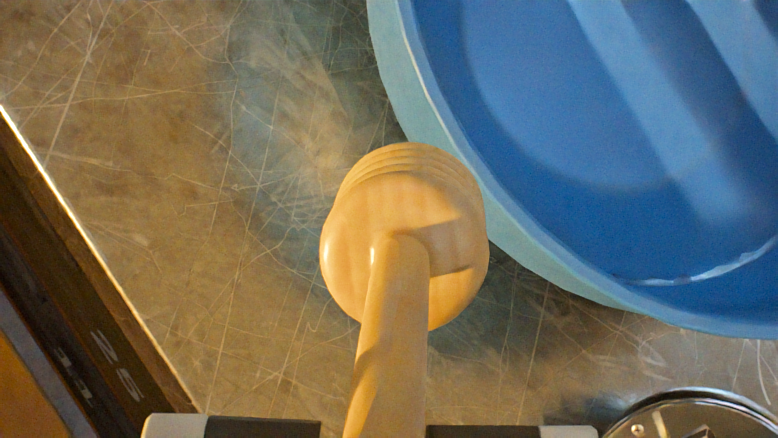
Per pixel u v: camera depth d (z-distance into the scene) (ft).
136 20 1.631
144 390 2.799
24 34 1.583
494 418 1.711
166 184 1.613
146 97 1.621
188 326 1.597
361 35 1.728
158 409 2.787
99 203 1.583
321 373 1.643
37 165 1.569
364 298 0.587
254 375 1.615
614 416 1.769
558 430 0.415
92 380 3.231
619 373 1.781
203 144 1.636
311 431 0.407
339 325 1.660
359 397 0.396
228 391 1.601
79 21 1.607
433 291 0.586
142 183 1.604
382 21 1.472
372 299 0.492
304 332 1.644
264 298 1.633
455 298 0.587
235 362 1.609
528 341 1.743
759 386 1.851
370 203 0.580
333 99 1.702
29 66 1.579
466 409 1.700
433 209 0.580
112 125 1.602
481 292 1.731
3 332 3.593
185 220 1.615
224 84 1.657
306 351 1.641
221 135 1.646
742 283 1.700
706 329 1.436
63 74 1.591
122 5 1.628
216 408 1.593
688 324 1.429
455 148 1.370
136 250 1.589
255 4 1.686
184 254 1.608
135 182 1.601
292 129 1.678
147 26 1.635
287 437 0.403
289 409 1.623
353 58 1.720
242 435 0.402
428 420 1.681
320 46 1.707
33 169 1.583
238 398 1.604
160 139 1.619
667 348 1.811
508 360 1.730
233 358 1.609
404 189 0.579
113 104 1.606
